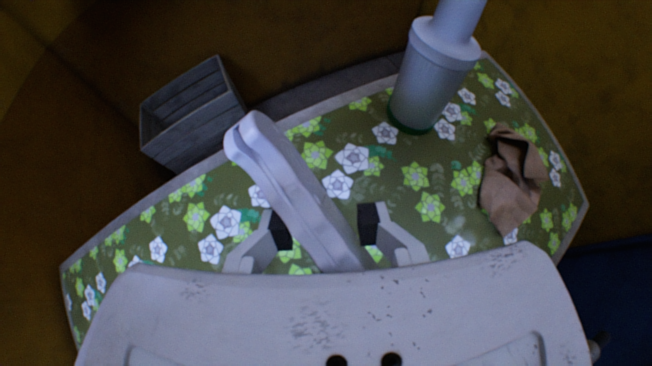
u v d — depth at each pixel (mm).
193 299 61
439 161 332
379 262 285
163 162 870
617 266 404
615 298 315
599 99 443
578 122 605
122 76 664
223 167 332
